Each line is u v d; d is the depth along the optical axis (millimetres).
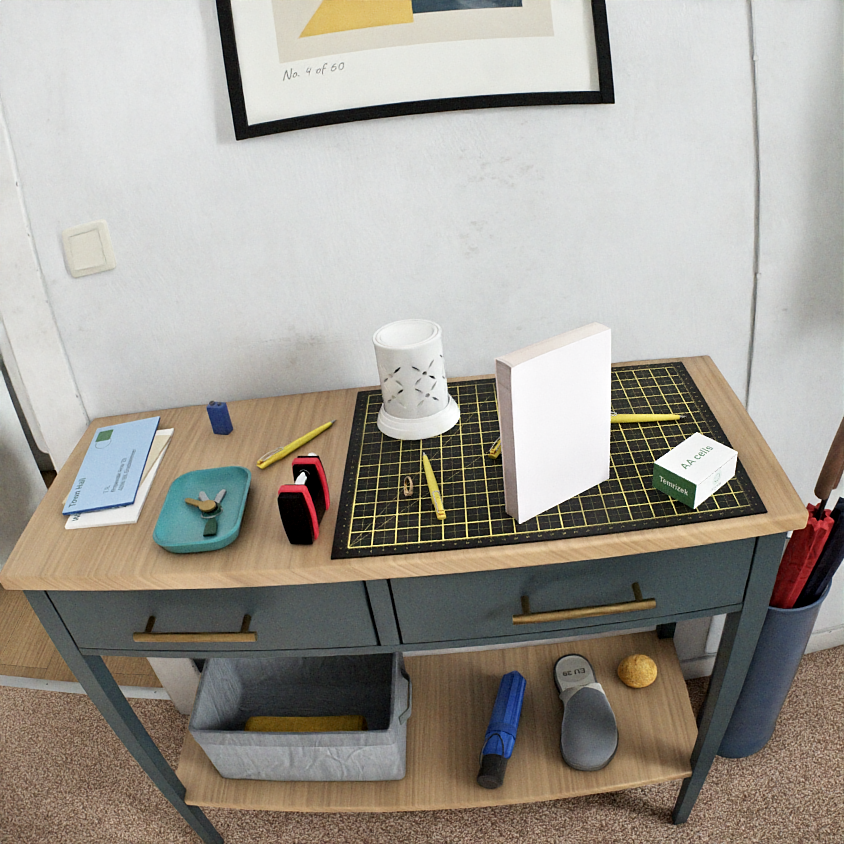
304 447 977
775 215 958
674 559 791
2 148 879
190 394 1127
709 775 1267
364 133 915
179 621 849
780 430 1159
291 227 986
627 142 914
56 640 885
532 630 849
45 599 841
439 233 992
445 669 1358
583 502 808
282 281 1029
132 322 1058
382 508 843
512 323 1064
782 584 1025
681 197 954
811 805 1139
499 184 953
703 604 832
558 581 806
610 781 1090
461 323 1064
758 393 1121
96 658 940
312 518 794
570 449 783
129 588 796
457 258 1011
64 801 1332
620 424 931
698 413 930
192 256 1005
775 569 805
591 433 790
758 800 1184
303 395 1100
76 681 1659
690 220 971
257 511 868
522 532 779
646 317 1055
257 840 1265
